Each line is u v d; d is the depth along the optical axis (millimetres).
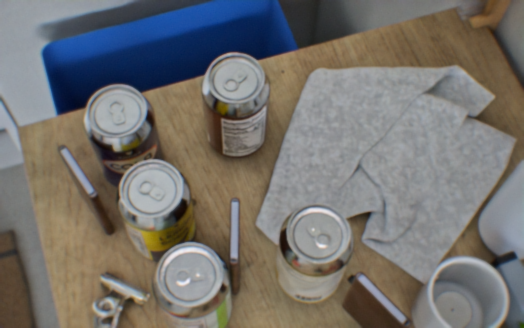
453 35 888
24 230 1699
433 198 790
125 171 730
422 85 830
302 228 651
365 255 764
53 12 1343
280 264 682
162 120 823
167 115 826
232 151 777
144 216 644
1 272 1635
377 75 844
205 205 781
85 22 1398
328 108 823
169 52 1477
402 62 868
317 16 1642
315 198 785
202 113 828
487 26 899
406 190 784
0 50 1386
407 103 814
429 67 867
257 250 762
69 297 733
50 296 1635
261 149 812
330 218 656
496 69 869
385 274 756
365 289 648
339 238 648
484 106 844
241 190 790
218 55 1543
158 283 619
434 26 892
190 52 1501
